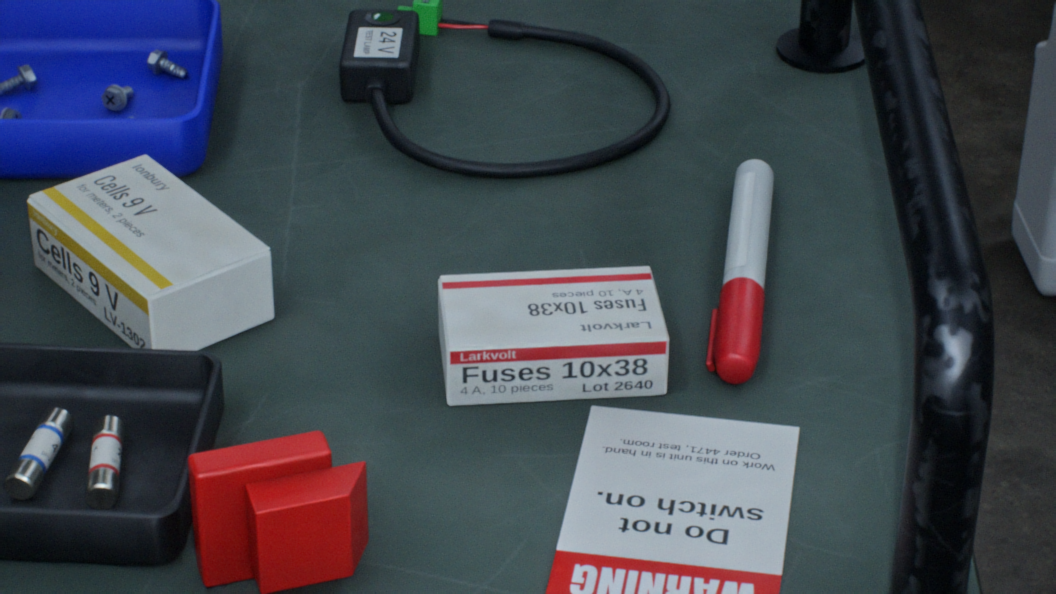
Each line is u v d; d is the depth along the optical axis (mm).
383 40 995
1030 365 2205
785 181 940
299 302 866
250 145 962
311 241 901
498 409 812
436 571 740
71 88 992
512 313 816
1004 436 2113
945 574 687
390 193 931
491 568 741
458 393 810
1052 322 2265
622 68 1019
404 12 1017
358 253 894
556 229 909
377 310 862
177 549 738
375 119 980
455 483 777
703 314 861
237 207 921
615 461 786
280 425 803
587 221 914
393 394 819
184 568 741
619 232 908
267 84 1005
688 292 873
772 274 884
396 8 1065
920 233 684
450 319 812
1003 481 2059
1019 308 2285
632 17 1059
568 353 805
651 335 805
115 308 839
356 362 834
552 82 1008
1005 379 2186
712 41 1040
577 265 888
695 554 746
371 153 957
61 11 1012
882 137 746
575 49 1033
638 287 830
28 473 759
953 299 660
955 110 2612
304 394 818
